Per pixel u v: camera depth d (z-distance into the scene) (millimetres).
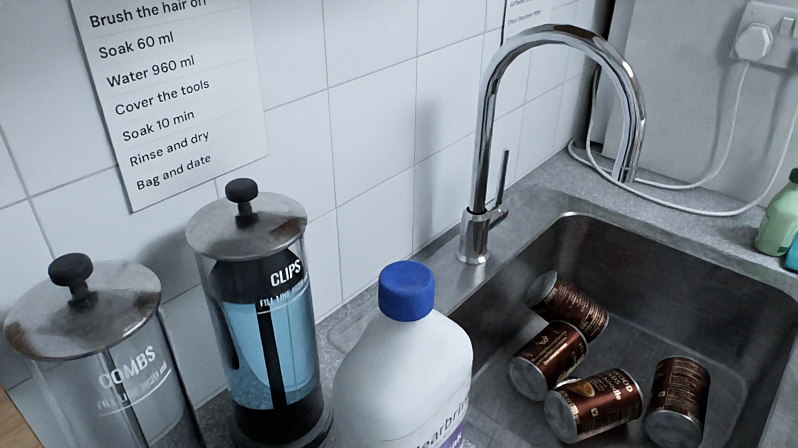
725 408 818
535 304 880
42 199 406
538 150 1075
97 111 414
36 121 384
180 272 528
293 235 439
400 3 625
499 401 830
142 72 425
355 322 725
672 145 1040
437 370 400
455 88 774
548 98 1022
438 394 402
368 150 678
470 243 812
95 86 406
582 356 848
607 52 575
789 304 778
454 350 415
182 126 469
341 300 751
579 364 891
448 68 743
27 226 405
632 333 950
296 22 525
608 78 1104
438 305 753
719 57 926
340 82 599
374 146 684
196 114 475
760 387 769
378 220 749
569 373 840
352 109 629
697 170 1029
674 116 1016
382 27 617
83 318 347
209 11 449
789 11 810
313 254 671
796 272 818
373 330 395
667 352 913
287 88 546
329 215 667
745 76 912
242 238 424
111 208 451
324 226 667
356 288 768
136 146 444
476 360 861
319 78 573
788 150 915
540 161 1103
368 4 587
